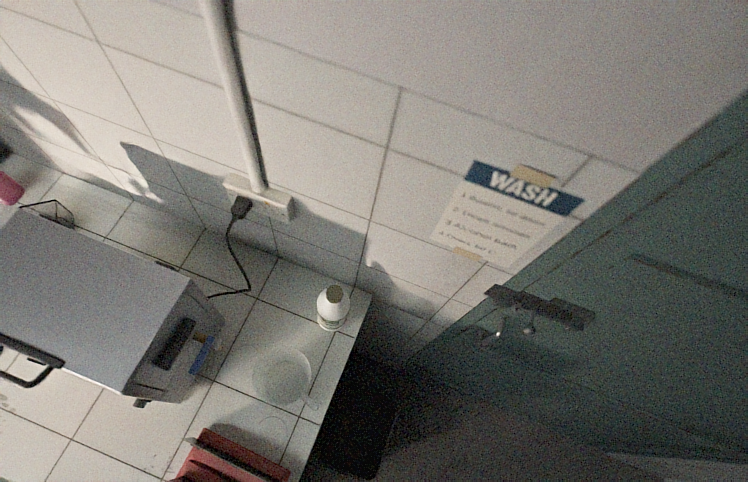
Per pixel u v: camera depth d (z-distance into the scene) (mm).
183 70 535
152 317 664
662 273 549
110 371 626
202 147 695
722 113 331
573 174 446
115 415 866
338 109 492
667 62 317
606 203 465
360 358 1778
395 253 778
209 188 832
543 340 936
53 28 559
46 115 814
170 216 1061
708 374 783
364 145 533
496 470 1649
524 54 353
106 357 634
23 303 655
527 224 548
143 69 565
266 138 601
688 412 995
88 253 697
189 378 865
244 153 623
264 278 1016
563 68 351
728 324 617
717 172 388
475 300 832
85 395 876
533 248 596
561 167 443
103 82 631
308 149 587
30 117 852
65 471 819
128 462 834
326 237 831
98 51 567
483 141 452
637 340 768
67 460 826
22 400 862
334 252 884
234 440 867
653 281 571
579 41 327
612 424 1341
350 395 1709
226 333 955
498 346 1085
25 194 1050
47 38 584
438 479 1617
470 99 413
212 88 546
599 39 320
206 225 1038
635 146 391
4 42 636
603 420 1339
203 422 876
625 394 1048
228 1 418
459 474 1631
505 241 602
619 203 456
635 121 369
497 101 404
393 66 413
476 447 1676
